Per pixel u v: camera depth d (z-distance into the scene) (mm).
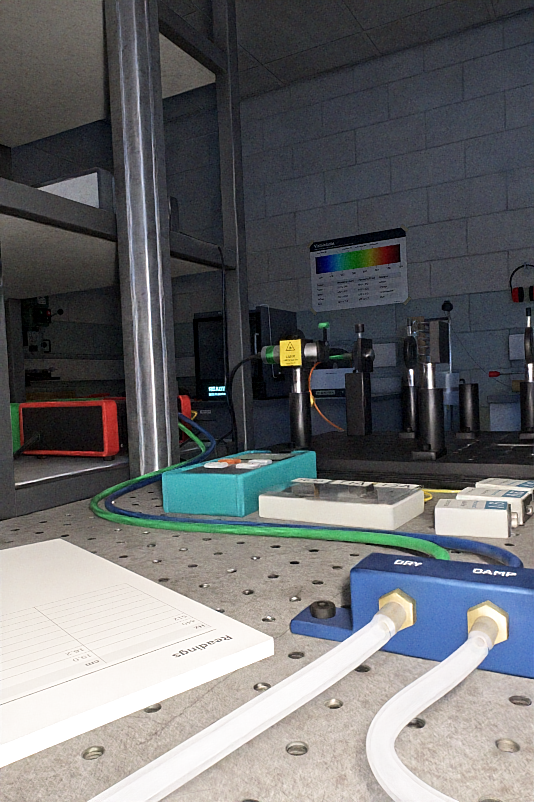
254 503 461
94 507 483
